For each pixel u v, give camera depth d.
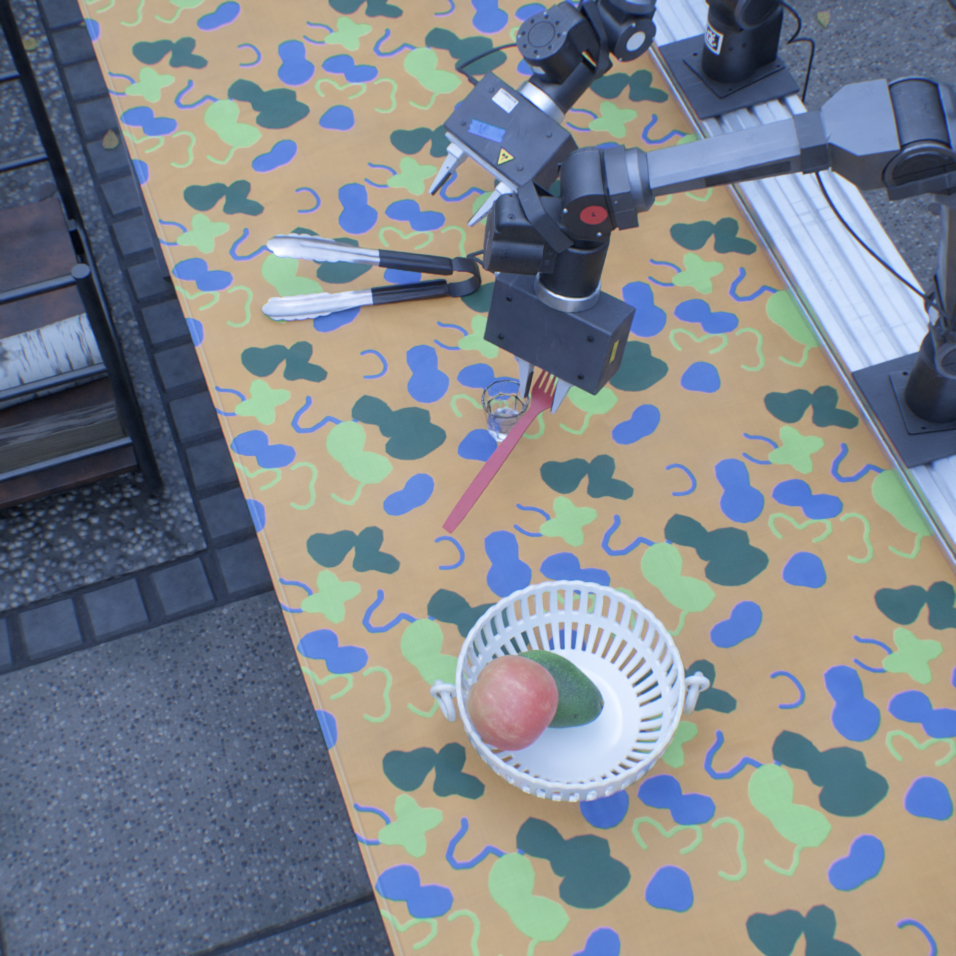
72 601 2.513
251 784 2.343
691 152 1.437
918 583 1.682
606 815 1.558
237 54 2.121
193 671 2.441
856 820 1.549
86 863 2.289
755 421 1.794
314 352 1.862
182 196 1.993
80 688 2.432
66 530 2.580
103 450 2.435
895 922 1.498
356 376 1.842
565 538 1.722
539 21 1.797
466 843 1.547
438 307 1.891
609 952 1.489
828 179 1.934
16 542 2.571
